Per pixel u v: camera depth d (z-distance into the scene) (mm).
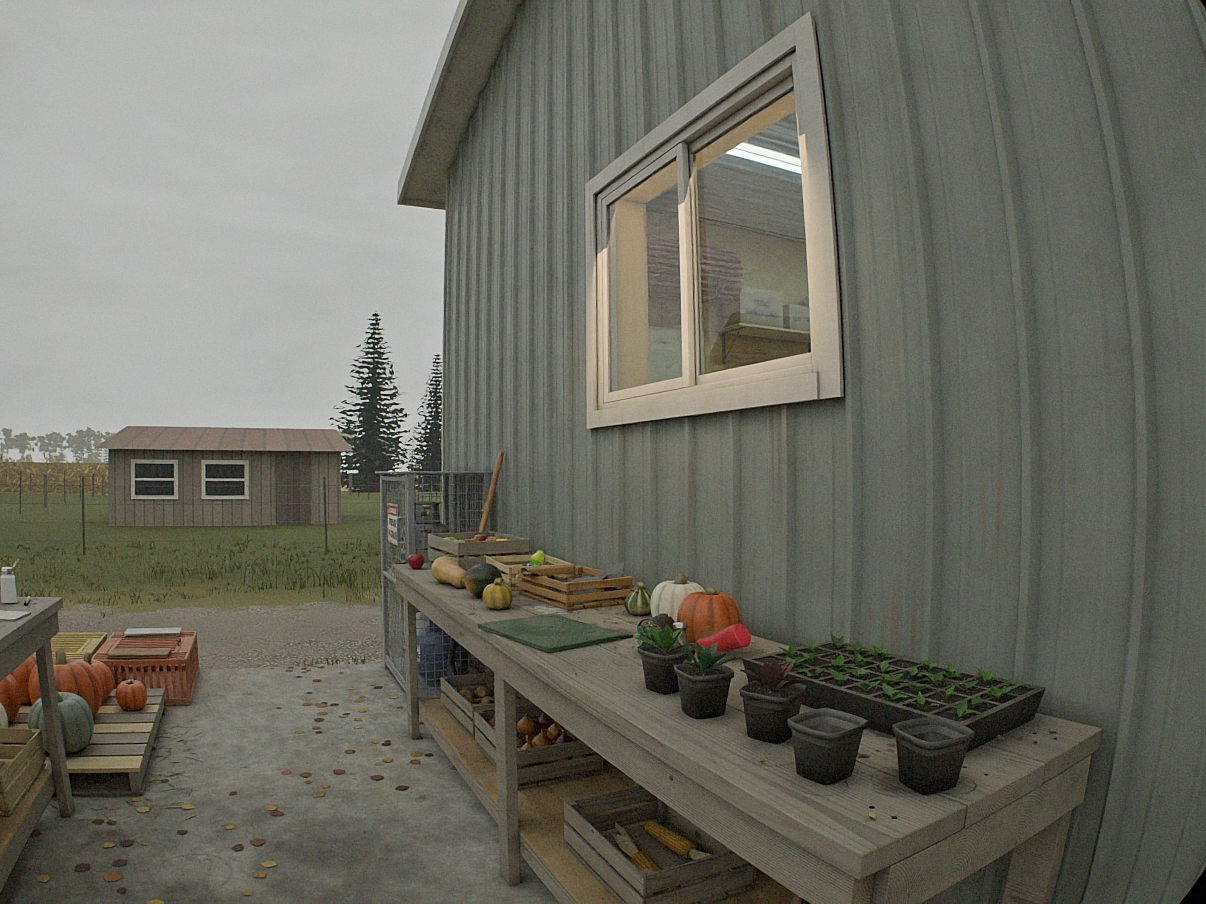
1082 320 1075
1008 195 1181
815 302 1691
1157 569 941
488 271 4102
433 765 2952
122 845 1966
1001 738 996
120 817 2163
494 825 2409
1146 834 880
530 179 3487
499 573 2488
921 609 1403
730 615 1705
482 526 3710
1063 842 961
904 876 747
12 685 2587
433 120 4528
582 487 2938
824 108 1620
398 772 2858
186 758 2798
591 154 2858
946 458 1358
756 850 911
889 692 1127
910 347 1443
